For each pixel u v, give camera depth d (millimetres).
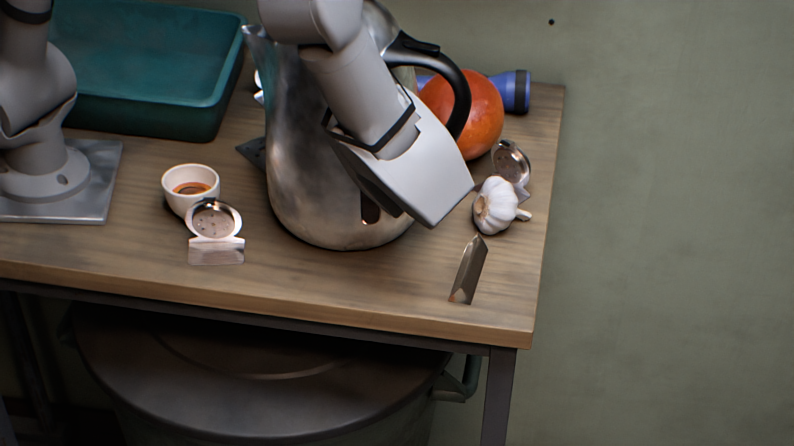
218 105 1398
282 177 1223
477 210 1296
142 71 1501
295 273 1251
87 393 2120
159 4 1502
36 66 1207
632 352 1863
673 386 1905
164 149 1394
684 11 1456
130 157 1378
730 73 1505
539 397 1965
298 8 971
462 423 2038
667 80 1522
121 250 1260
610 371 1900
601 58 1512
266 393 1384
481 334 1218
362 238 1248
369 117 1061
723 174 1609
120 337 1440
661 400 1931
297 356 1416
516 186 1374
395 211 1187
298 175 1204
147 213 1307
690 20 1463
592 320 1827
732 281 1737
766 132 1557
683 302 1777
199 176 1302
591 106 1562
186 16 1505
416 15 1506
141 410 1371
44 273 1245
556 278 1776
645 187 1640
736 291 1749
